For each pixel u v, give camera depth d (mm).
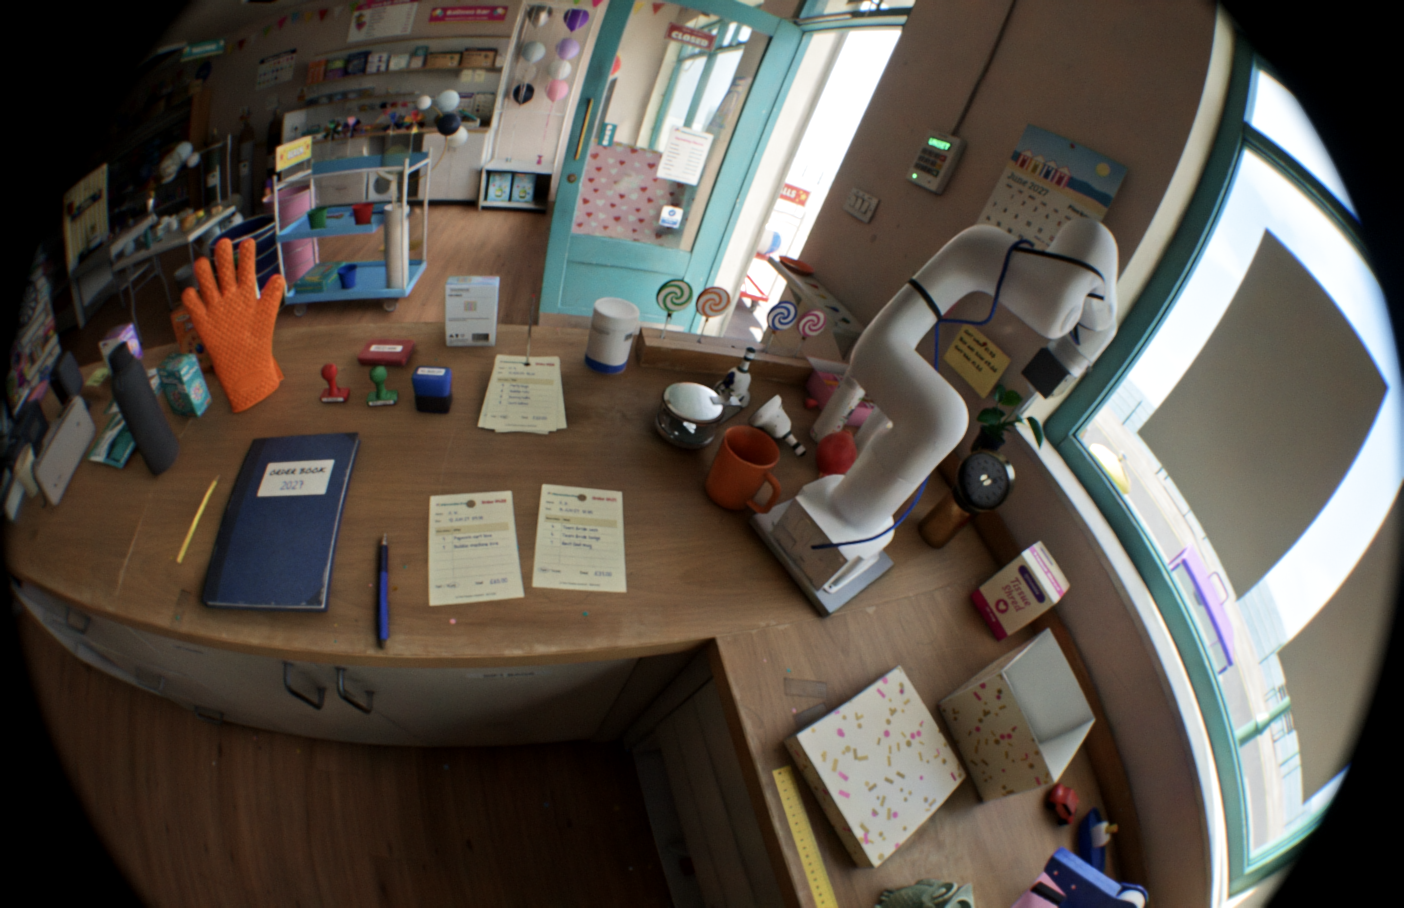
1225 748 247
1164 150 279
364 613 350
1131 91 274
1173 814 255
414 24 2036
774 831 338
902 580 623
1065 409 716
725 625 488
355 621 340
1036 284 331
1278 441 255
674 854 846
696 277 2261
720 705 495
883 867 319
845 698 462
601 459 602
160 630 198
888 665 510
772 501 565
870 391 474
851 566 516
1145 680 419
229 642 251
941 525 668
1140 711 411
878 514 502
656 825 892
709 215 1988
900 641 542
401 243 1792
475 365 654
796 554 557
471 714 609
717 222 2029
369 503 431
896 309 444
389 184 3363
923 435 417
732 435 599
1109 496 621
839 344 1175
